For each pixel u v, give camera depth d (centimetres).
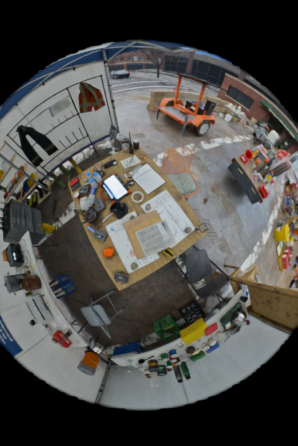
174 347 75.6
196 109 151.7
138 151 105.8
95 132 174.3
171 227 90.4
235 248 168.3
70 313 146.9
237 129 257.6
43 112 62.7
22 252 97.2
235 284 117.6
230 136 236.0
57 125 100.2
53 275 161.5
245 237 171.6
